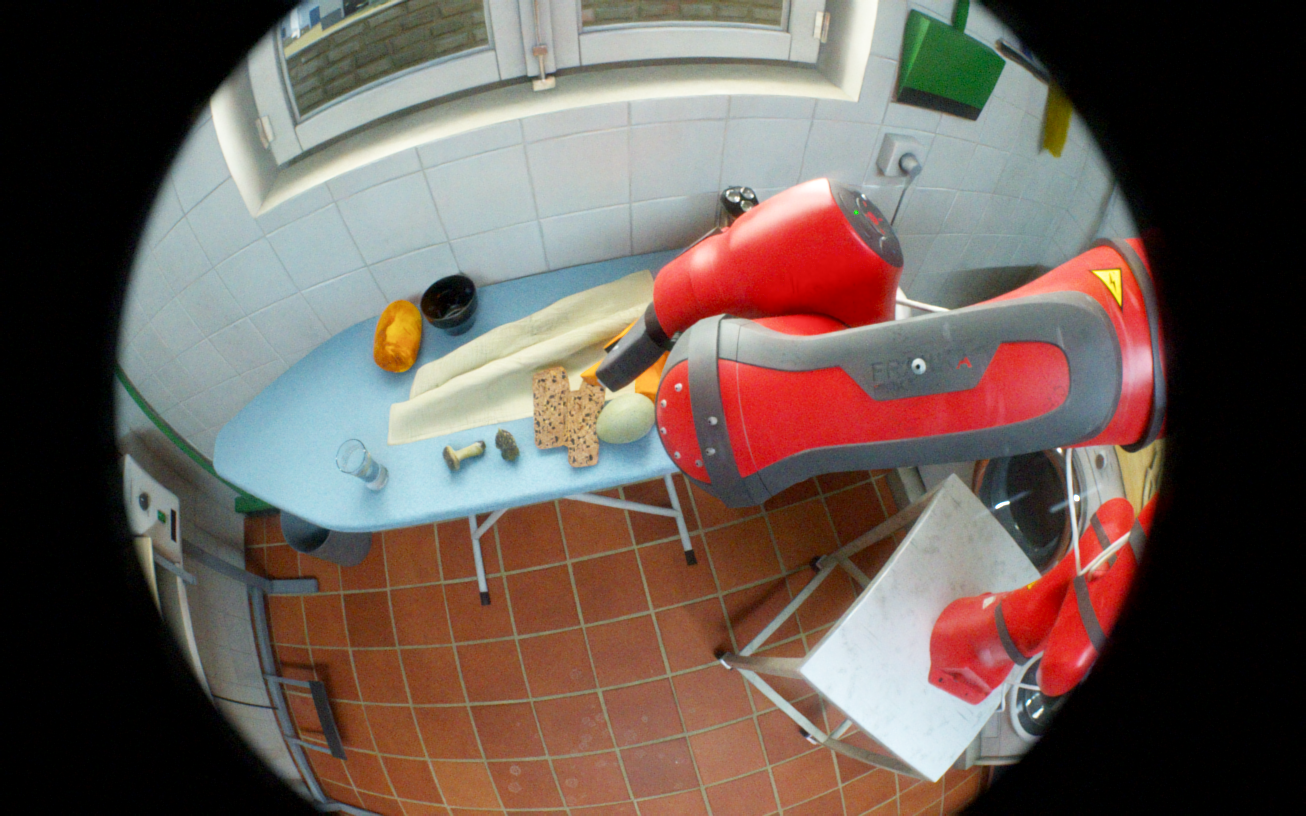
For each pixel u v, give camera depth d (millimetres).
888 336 175
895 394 173
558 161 652
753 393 216
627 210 770
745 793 1016
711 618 1316
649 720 1161
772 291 294
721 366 228
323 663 1172
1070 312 116
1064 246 996
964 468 1154
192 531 1005
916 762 454
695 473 249
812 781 1015
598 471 614
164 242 409
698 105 613
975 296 1284
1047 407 129
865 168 769
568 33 535
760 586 1358
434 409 635
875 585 619
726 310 330
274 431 639
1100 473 599
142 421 710
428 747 1071
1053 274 140
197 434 888
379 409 659
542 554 1414
